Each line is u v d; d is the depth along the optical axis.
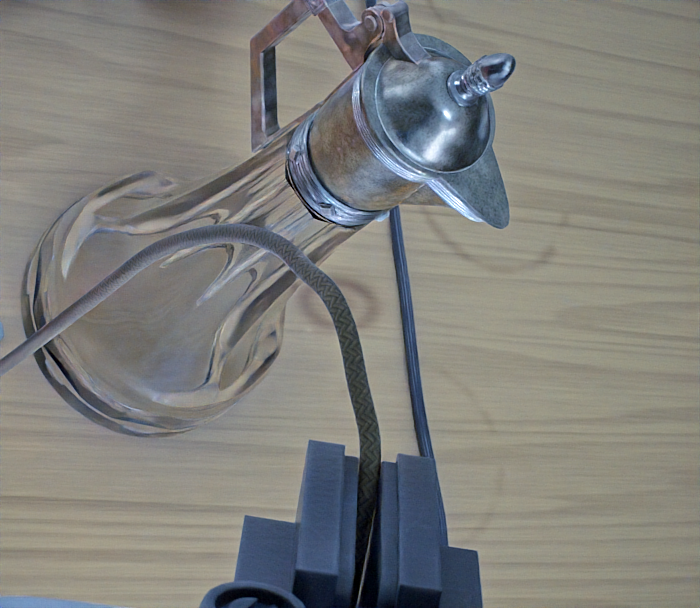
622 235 0.666
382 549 0.217
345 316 0.250
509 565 0.598
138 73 0.583
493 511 0.601
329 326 0.591
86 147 0.565
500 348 0.623
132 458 0.542
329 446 0.240
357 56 0.420
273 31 0.438
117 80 0.578
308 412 0.577
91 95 0.572
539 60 0.672
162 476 0.545
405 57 0.408
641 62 0.698
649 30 0.706
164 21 0.594
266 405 0.570
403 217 0.619
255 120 0.461
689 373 0.663
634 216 0.672
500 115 0.654
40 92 0.563
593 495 0.624
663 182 0.685
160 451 0.547
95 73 0.575
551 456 0.620
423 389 0.602
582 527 0.618
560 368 0.633
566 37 0.682
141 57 0.585
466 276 0.625
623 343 0.651
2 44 0.561
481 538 0.596
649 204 0.678
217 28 0.603
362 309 0.599
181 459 0.550
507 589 0.595
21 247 0.544
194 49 0.596
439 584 0.209
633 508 0.631
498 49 0.663
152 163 0.575
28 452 0.526
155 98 0.583
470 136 0.407
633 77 0.694
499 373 0.619
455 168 0.411
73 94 0.568
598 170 0.670
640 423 0.644
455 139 0.405
